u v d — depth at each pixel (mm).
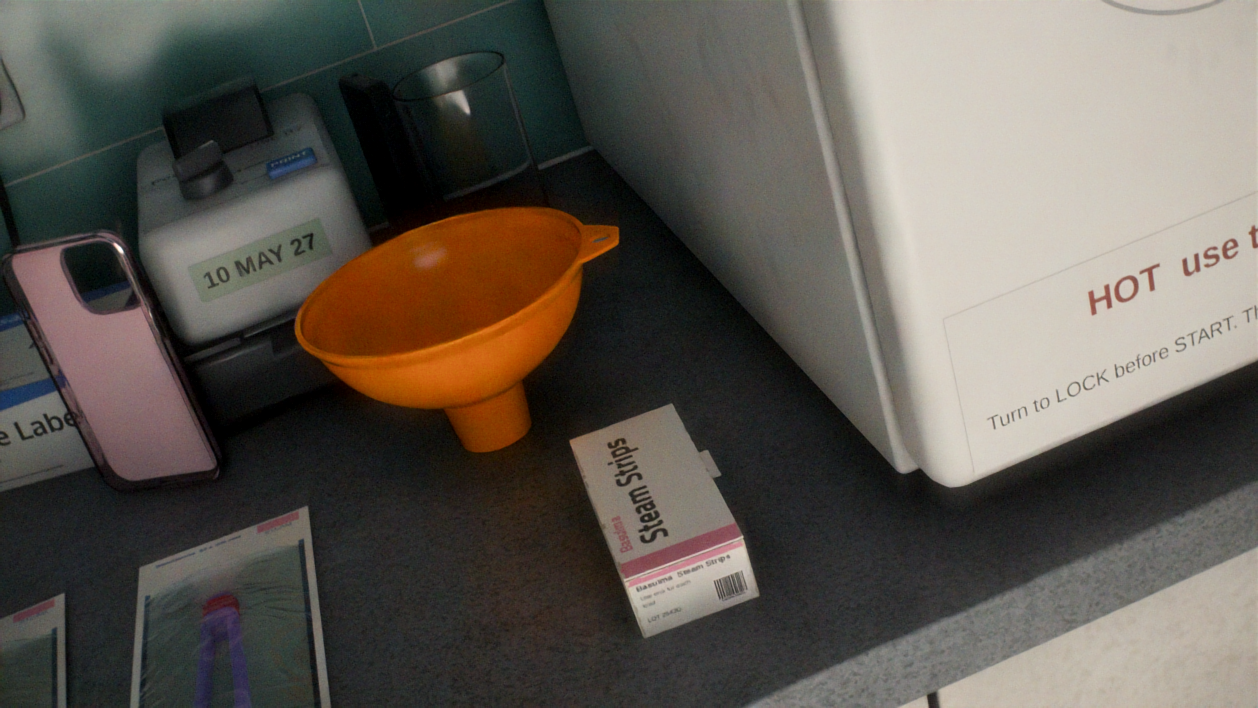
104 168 1054
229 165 923
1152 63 575
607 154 1057
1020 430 621
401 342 836
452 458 817
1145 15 566
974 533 649
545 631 670
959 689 651
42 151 1039
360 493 811
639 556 646
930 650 612
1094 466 665
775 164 674
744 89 676
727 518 652
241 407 901
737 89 687
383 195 1027
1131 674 676
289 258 875
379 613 714
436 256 853
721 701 603
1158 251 607
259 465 867
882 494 689
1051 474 669
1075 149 579
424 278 852
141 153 1002
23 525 881
